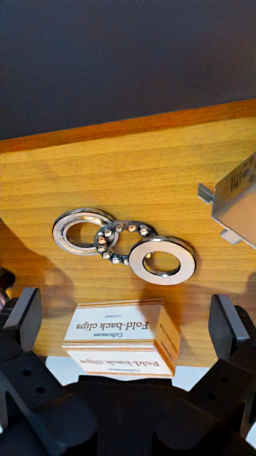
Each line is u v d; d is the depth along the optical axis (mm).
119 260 272
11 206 275
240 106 182
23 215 278
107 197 245
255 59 144
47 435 94
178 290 297
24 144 231
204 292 291
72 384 120
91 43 155
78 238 282
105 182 237
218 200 201
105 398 114
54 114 183
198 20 140
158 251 271
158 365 299
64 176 241
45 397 106
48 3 148
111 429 104
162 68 155
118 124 205
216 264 265
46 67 167
